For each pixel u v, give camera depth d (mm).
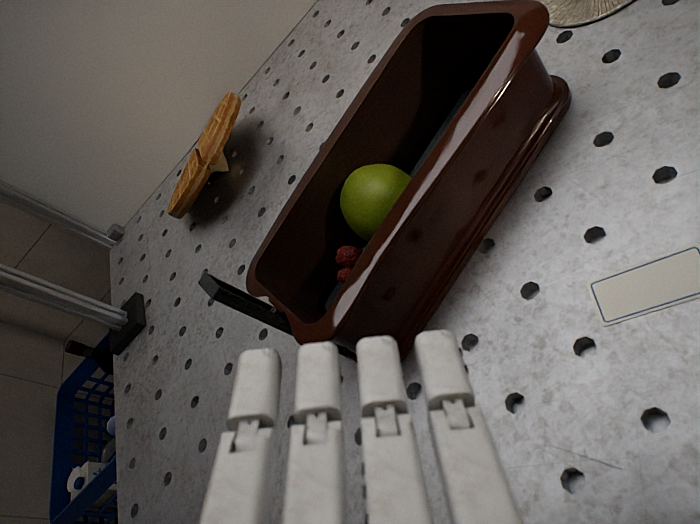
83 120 697
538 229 335
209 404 478
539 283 318
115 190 774
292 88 649
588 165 332
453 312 349
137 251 740
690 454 235
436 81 421
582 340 291
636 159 313
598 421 264
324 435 140
